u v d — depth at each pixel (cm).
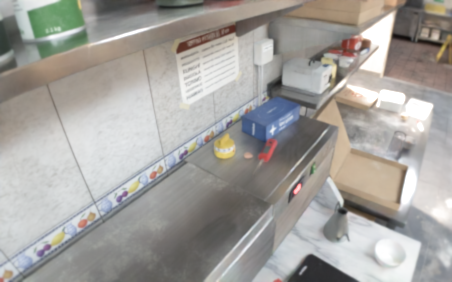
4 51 30.3
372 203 121.7
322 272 93.9
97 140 68.7
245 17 54.2
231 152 89.0
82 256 59.6
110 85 66.8
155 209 71.7
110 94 67.6
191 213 70.2
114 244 62.6
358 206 122.8
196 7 51.5
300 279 92.4
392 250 98.4
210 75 94.9
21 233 58.6
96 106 65.6
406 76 473.7
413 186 128.3
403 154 150.0
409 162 143.8
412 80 457.9
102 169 72.6
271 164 86.0
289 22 106.6
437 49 625.9
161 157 89.2
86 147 66.8
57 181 63.0
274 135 98.5
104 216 78.0
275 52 117.4
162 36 40.3
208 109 100.3
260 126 94.4
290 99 123.2
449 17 635.6
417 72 490.6
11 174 53.6
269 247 81.2
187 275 55.8
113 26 40.6
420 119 181.2
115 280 54.8
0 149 50.4
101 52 33.7
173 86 83.5
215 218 68.6
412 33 660.3
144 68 73.1
